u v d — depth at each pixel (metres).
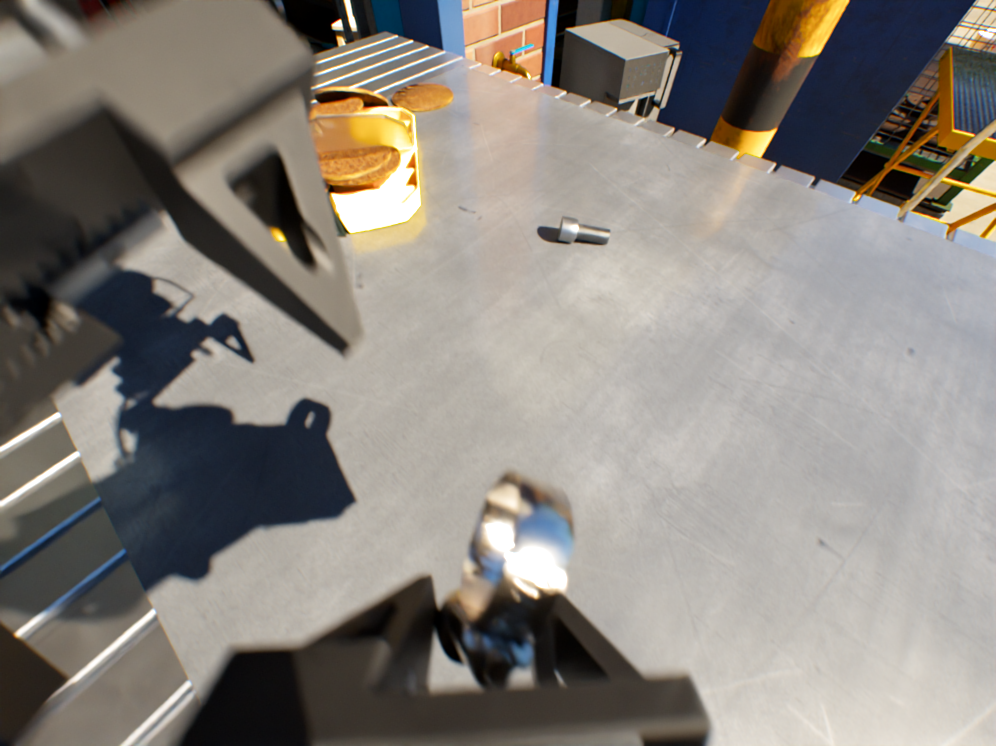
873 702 0.235
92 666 0.250
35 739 0.228
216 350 0.396
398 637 0.081
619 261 0.468
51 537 0.298
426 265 0.467
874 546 0.286
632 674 0.084
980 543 0.286
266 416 0.352
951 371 0.374
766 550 0.285
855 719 0.231
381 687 0.066
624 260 0.469
